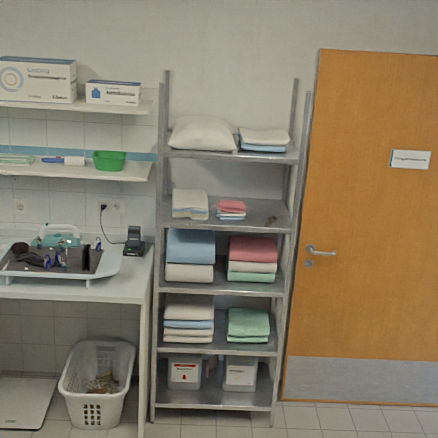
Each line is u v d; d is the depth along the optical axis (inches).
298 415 142.14
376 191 127.91
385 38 125.18
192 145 115.95
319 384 144.71
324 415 142.74
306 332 139.63
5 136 130.22
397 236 131.67
